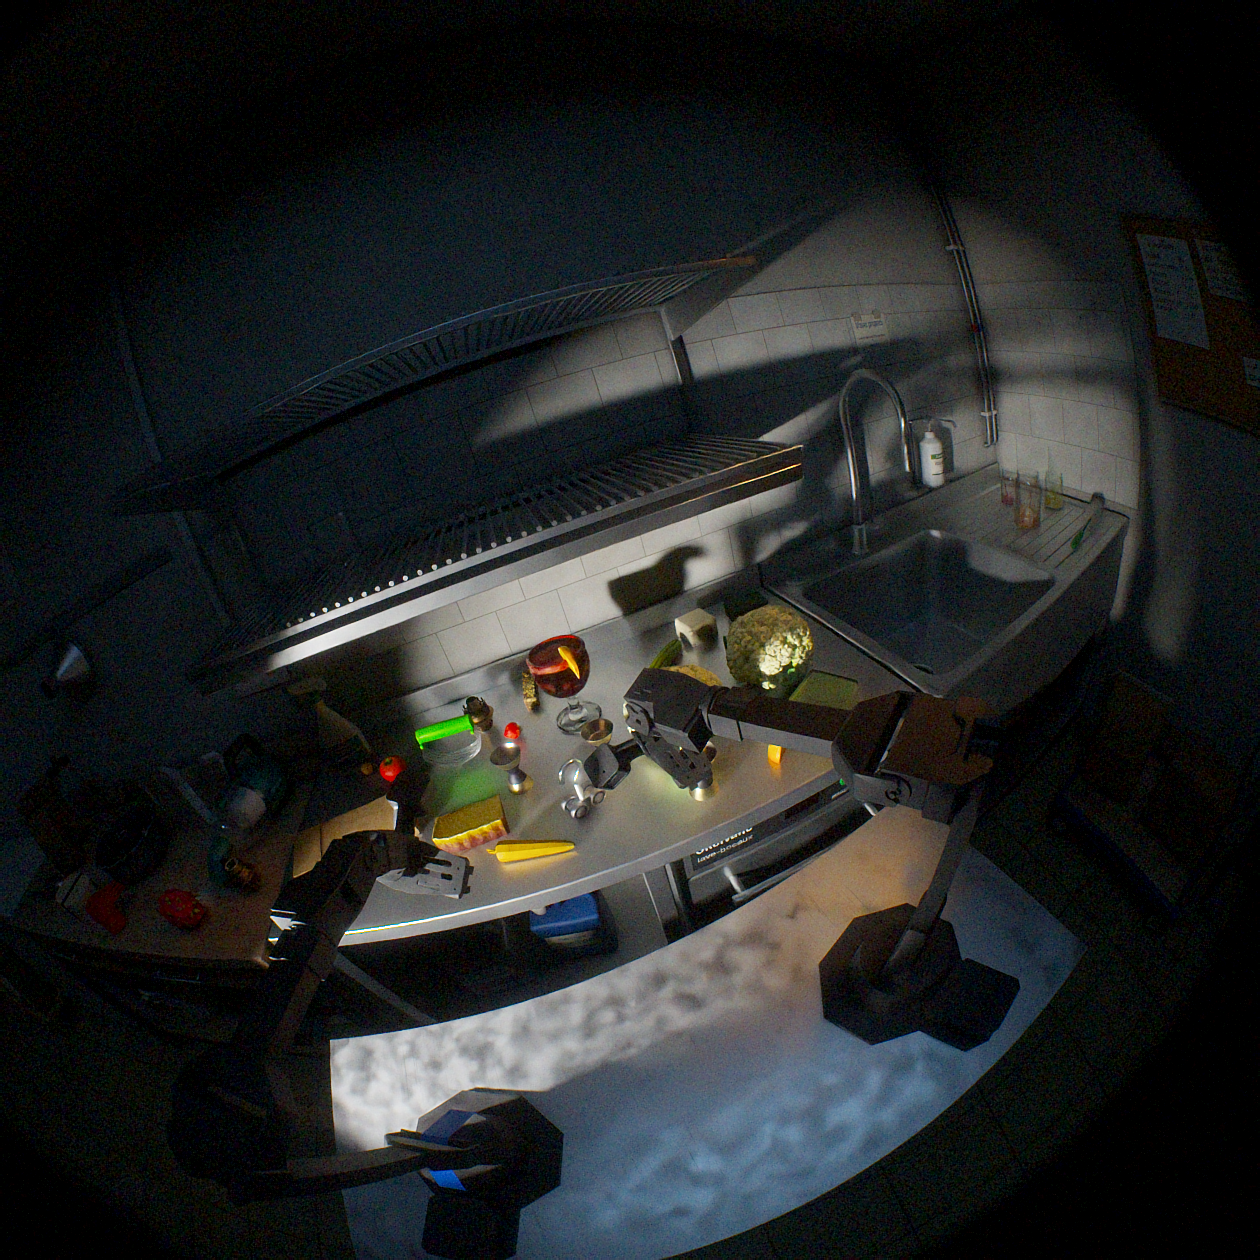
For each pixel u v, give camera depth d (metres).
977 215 0.768
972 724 0.246
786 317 0.970
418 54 0.605
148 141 0.462
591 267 0.888
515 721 1.005
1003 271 0.808
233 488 0.917
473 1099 0.382
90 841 0.935
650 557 1.127
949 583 1.097
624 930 1.102
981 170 0.622
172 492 0.726
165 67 0.269
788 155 0.809
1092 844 0.638
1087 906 0.496
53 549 0.851
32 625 0.894
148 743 1.089
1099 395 0.650
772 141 0.791
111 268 0.643
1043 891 0.664
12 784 1.039
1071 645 0.730
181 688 1.054
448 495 1.008
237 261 0.746
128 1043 0.791
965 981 0.274
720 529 1.131
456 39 0.598
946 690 0.624
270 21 0.309
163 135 0.478
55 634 0.924
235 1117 0.113
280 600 0.837
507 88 0.687
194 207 0.660
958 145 0.629
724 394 1.019
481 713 0.974
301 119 0.631
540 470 1.021
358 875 0.369
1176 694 0.487
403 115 0.682
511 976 0.977
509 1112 0.358
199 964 0.561
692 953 0.539
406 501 0.998
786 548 1.179
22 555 0.825
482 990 0.983
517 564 0.668
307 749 1.137
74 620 0.927
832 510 1.164
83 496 0.835
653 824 0.650
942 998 0.275
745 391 1.023
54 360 0.686
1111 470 0.696
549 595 1.120
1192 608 0.420
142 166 0.532
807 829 0.718
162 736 1.089
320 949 0.281
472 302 0.882
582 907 1.002
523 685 1.067
